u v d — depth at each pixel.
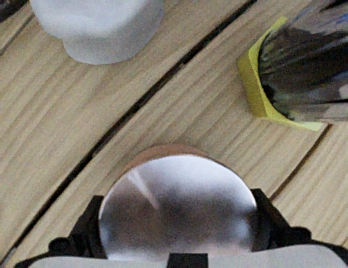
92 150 0.167
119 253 0.099
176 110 0.160
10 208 0.149
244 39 0.163
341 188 0.176
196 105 0.161
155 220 0.100
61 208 0.153
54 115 0.152
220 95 0.162
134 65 0.156
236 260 0.057
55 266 0.052
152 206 0.099
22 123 0.149
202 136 0.162
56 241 0.083
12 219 0.149
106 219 0.098
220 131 0.163
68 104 0.153
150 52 0.157
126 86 0.156
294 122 0.141
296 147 0.169
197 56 0.161
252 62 0.138
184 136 0.161
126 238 0.099
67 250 0.077
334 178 0.174
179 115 0.160
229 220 0.103
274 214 0.097
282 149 0.168
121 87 0.156
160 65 0.158
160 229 0.100
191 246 0.102
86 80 0.153
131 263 0.057
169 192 0.100
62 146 0.153
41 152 0.151
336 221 0.177
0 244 0.147
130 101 0.157
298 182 0.170
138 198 0.099
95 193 0.156
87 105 0.154
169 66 0.159
